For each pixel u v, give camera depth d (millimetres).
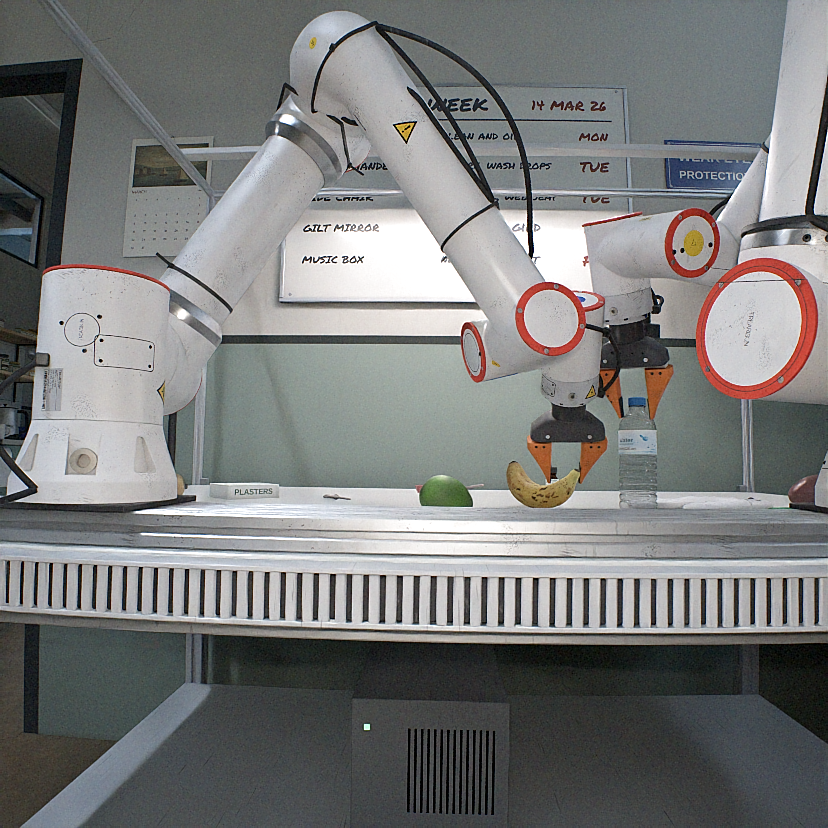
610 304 757
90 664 1521
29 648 1529
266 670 1505
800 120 411
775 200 434
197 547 452
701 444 1516
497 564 428
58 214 1629
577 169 1575
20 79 1692
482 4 1640
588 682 1476
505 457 1530
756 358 433
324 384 1562
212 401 1569
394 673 935
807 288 392
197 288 644
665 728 1167
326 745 1095
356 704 831
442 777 818
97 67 986
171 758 1022
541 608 397
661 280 1556
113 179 1633
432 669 956
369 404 1554
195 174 1401
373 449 1543
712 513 505
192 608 406
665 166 1582
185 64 1656
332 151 692
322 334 1574
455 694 851
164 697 1508
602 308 697
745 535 437
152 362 517
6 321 3804
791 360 403
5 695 1742
